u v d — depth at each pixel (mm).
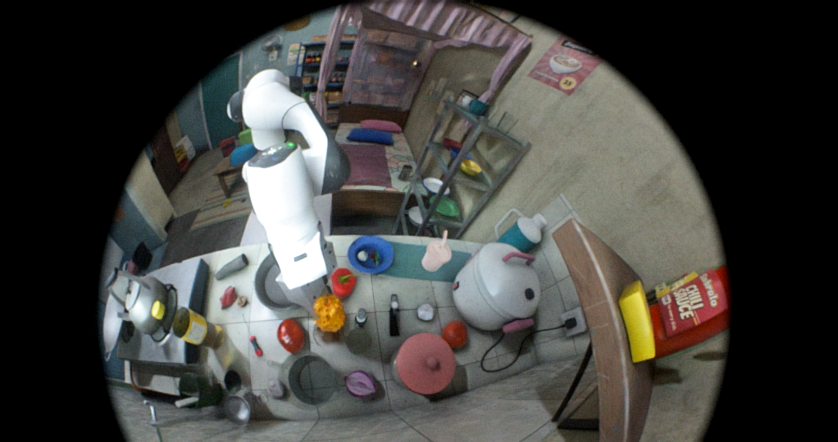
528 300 483
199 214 1067
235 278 456
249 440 204
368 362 523
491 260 491
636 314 51
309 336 494
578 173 397
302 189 182
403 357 420
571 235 76
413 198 1382
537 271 691
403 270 648
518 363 678
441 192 825
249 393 380
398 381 472
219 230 1143
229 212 1222
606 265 73
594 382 221
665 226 158
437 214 1458
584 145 315
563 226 79
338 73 1214
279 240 214
